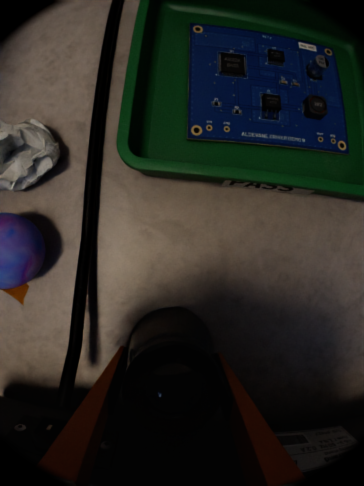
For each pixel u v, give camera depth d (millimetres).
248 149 131
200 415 85
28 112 126
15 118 125
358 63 137
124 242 126
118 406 122
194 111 127
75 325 103
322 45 136
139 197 128
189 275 128
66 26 130
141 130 123
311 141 131
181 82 130
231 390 87
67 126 127
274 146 132
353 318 134
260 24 136
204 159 129
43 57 128
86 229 117
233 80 129
